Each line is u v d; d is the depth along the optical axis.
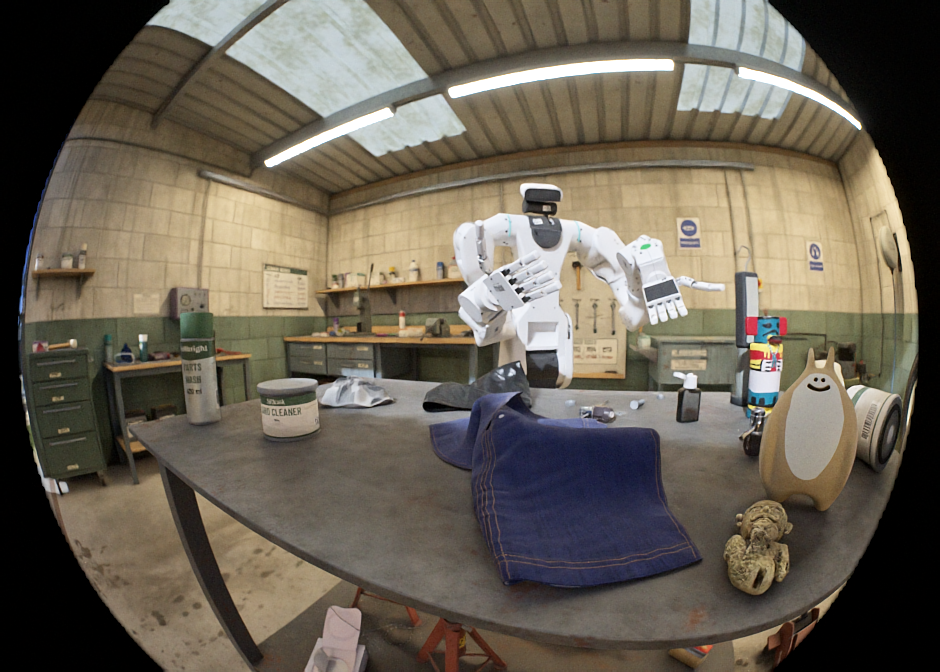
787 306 2.168
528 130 2.654
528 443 0.306
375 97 2.166
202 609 0.724
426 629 0.693
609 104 2.169
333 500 0.295
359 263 3.762
